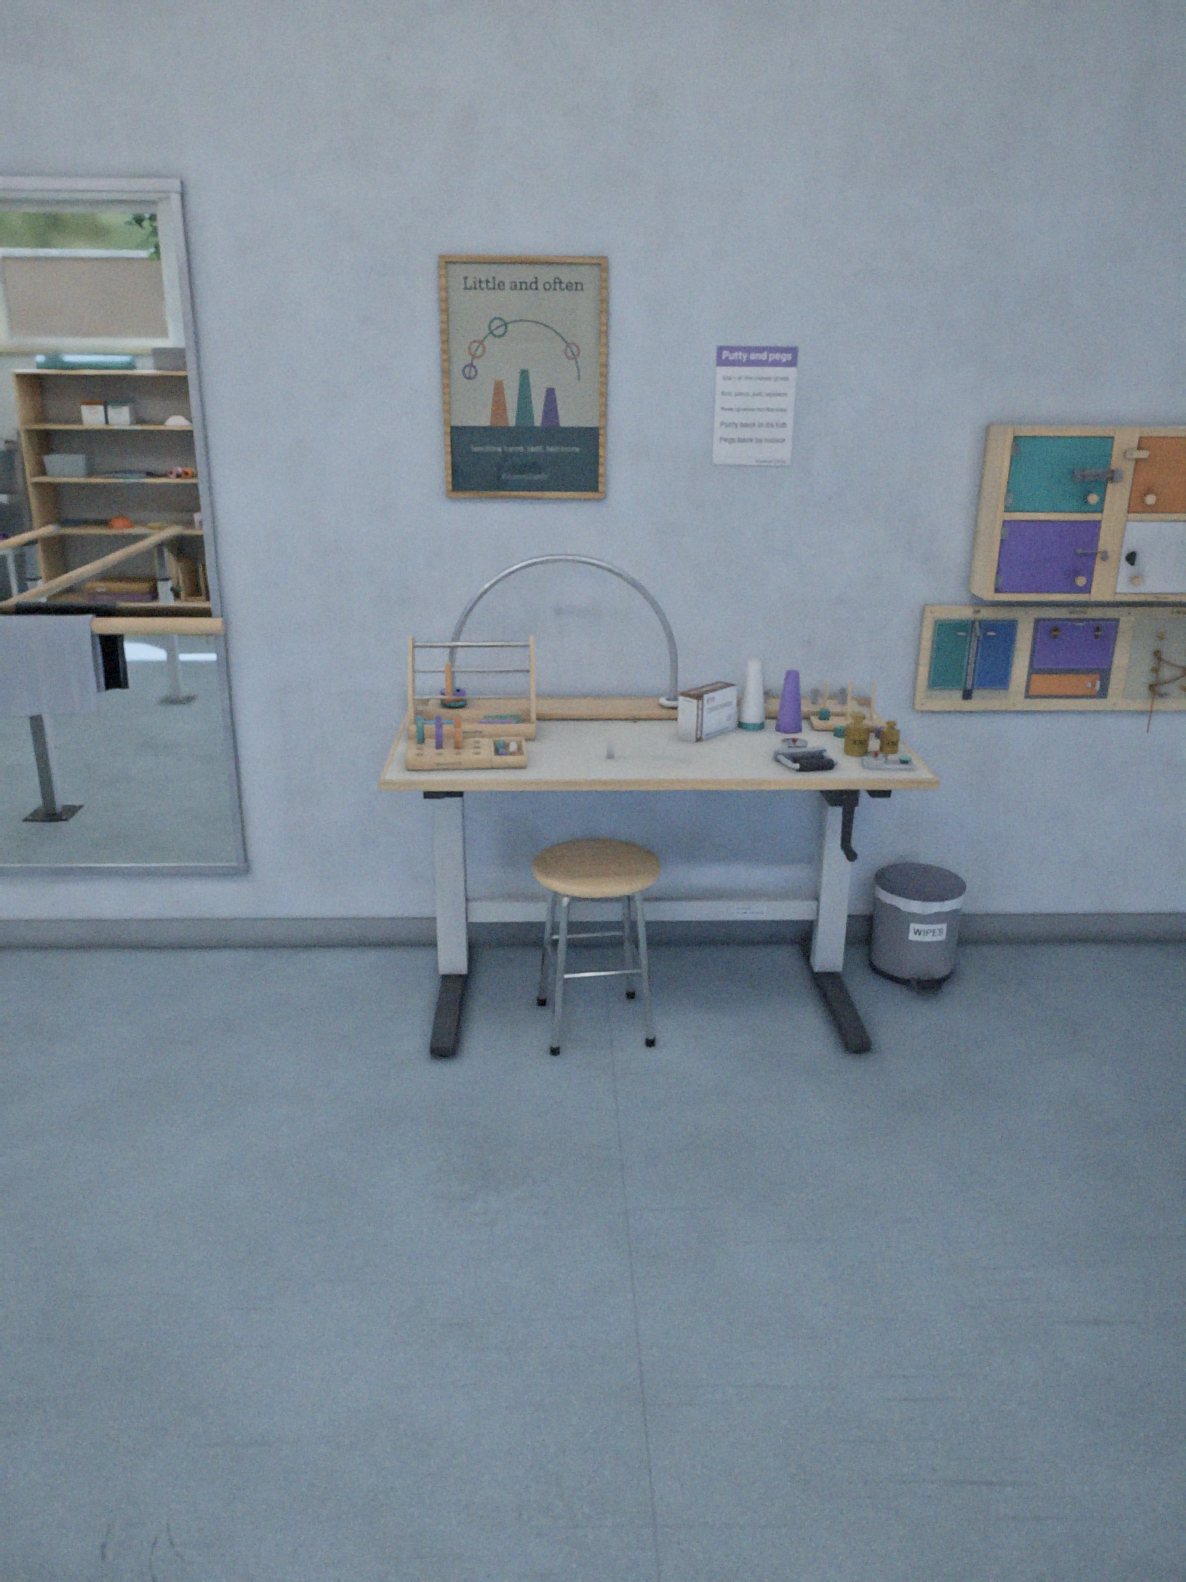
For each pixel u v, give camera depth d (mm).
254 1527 1808
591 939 3616
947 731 3440
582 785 2749
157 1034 3122
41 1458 1918
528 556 3234
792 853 3554
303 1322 2194
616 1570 1749
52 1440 1950
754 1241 2406
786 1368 2103
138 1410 2007
